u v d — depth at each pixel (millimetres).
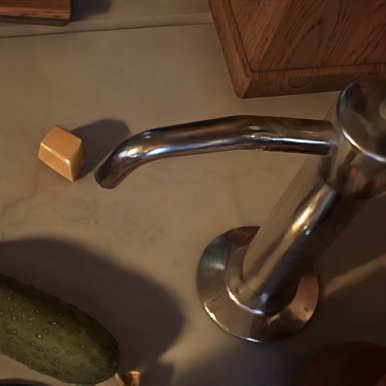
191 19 753
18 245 631
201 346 626
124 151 419
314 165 478
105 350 570
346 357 574
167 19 746
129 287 634
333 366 574
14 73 691
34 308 564
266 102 727
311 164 491
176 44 734
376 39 689
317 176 487
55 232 641
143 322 625
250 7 679
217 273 641
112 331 618
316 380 577
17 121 673
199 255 656
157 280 641
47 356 563
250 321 631
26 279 621
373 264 682
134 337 619
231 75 722
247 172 695
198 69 728
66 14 698
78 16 727
